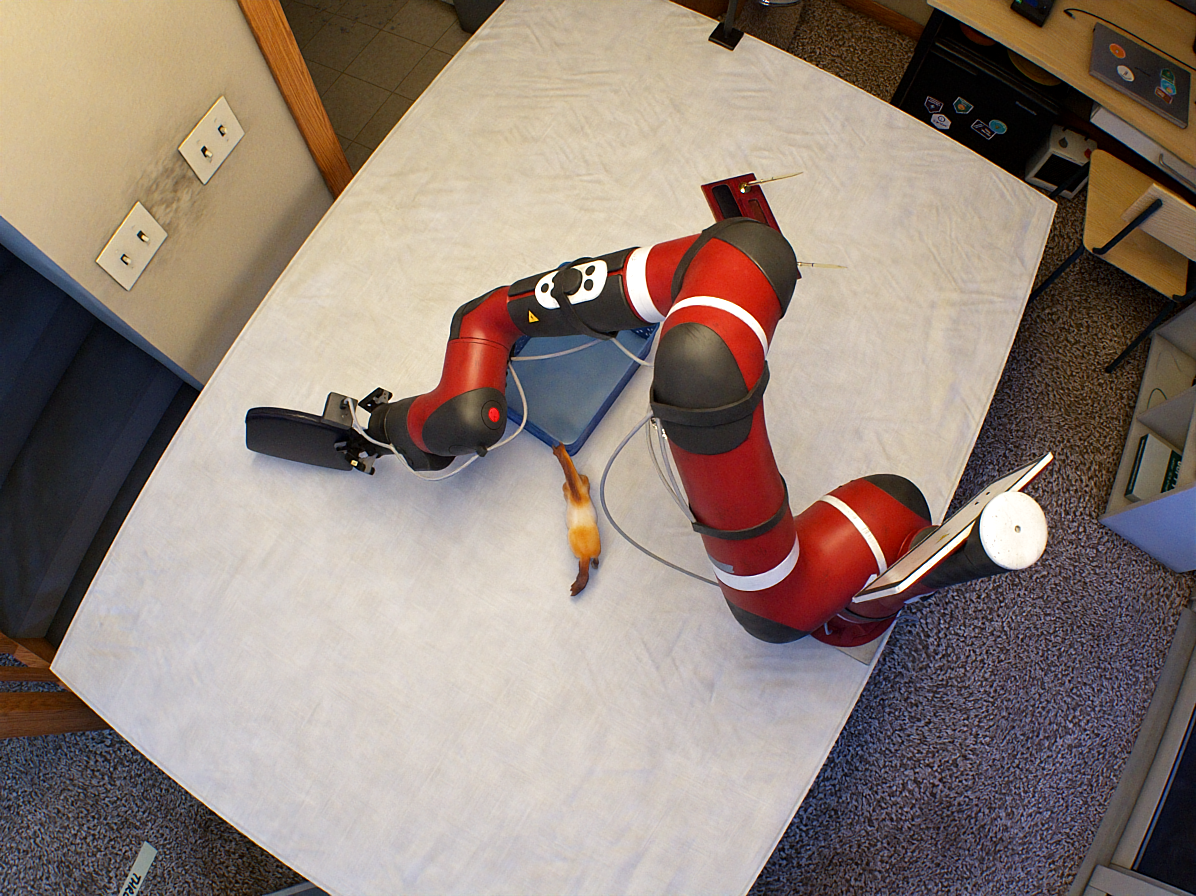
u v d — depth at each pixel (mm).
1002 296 1519
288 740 1293
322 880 1231
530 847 1257
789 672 1336
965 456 1434
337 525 1390
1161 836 1982
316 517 1393
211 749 1283
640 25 1674
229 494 1401
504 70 1636
